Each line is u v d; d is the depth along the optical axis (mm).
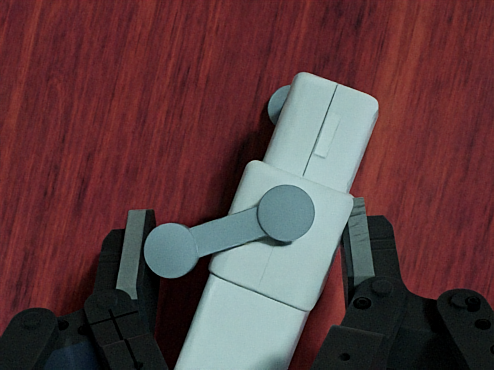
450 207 337
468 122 337
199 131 352
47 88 361
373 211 342
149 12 355
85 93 358
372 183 342
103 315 269
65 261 359
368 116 287
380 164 341
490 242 335
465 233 337
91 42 358
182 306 352
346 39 344
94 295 276
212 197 351
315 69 345
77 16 359
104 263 294
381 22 342
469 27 337
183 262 284
